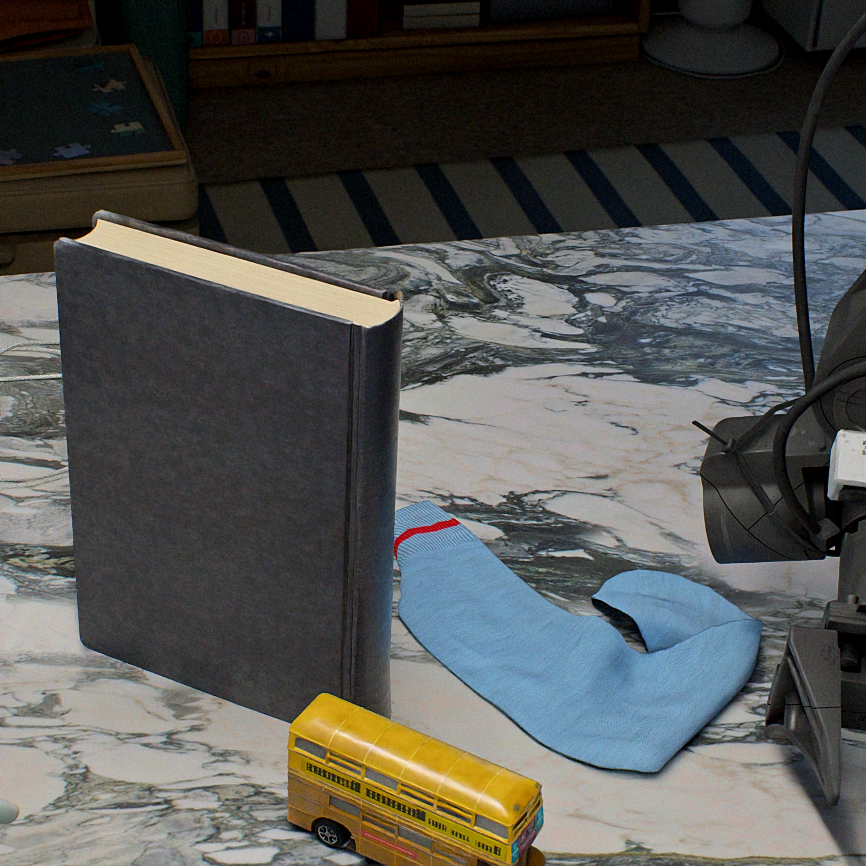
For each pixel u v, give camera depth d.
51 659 1.026
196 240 0.912
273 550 0.940
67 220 2.401
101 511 0.980
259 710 0.999
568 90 3.638
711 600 1.087
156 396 0.925
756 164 3.396
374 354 0.863
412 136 3.449
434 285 1.364
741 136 3.484
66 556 1.098
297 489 0.915
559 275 1.384
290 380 0.885
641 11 3.668
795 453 0.965
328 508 0.913
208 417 0.917
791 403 1.002
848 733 1.007
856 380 0.916
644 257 1.411
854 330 0.911
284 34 3.527
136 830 0.929
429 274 1.377
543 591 1.091
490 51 3.675
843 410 0.926
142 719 0.992
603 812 0.953
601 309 1.348
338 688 0.967
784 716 0.940
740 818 0.953
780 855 0.934
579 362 1.290
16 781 0.952
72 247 0.904
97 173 2.410
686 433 1.227
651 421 1.236
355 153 3.384
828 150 3.453
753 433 0.993
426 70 3.664
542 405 1.246
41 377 1.243
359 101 3.558
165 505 0.957
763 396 1.266
